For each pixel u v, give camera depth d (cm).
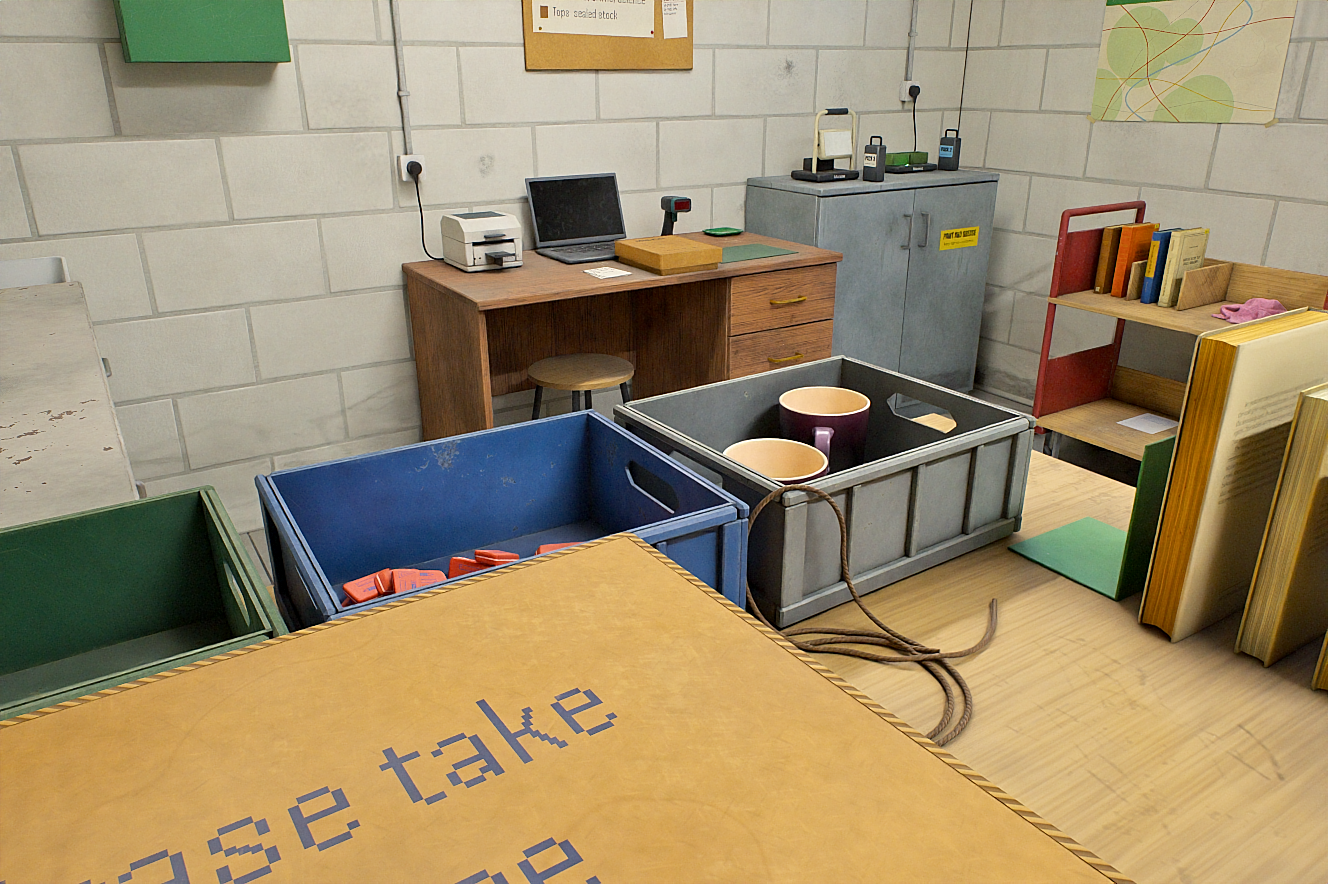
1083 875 29.9
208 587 73.8
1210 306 286.7
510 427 83.5
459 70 272.7
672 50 304.8
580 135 298.6
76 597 68.7
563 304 307.7
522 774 34.3
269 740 36.2
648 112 308.8
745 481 73.8
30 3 216.8
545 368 279.9
